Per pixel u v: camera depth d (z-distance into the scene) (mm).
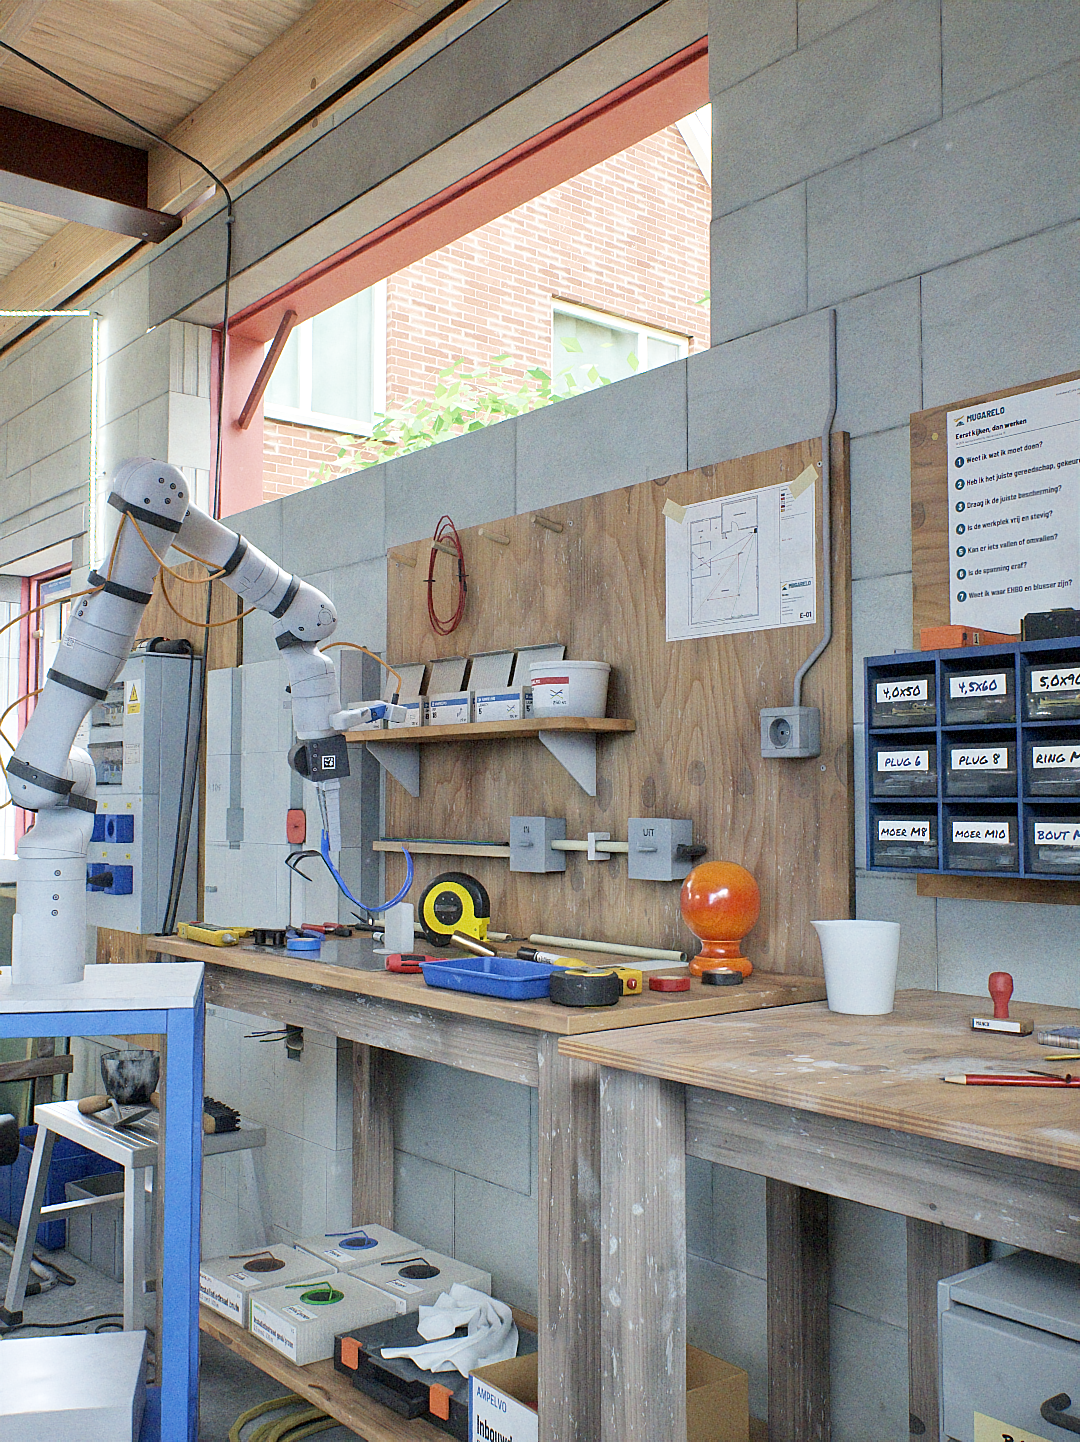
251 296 3587
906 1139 1170
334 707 2111
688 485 2156
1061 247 1695
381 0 2845
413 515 2785
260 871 3023
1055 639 1478
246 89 3311
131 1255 2516
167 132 3658
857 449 1926
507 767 2486
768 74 2082
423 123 2813
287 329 3657
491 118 2651
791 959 1960
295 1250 2465
